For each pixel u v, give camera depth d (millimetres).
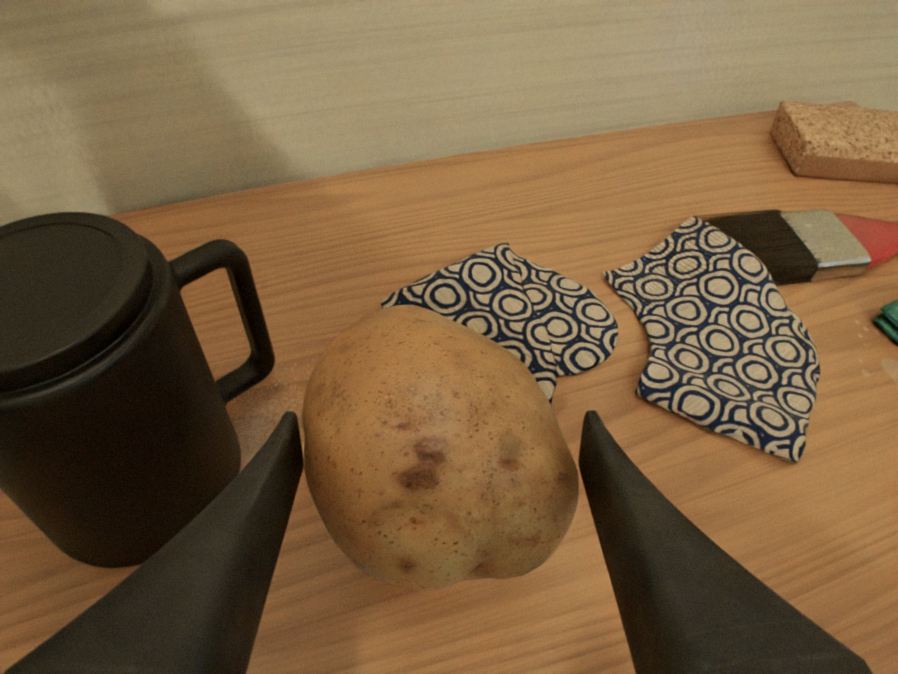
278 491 150
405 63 406
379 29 385
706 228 361
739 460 277
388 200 404
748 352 315
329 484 160
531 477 158
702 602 111
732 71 493
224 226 384
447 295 332
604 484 150
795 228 368
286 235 378
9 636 218
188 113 383
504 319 325
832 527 255
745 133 478
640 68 465
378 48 393
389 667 217
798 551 248
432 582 159
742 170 441
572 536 252
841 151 420
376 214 394
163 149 393
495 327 321
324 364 177
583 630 227
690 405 284
